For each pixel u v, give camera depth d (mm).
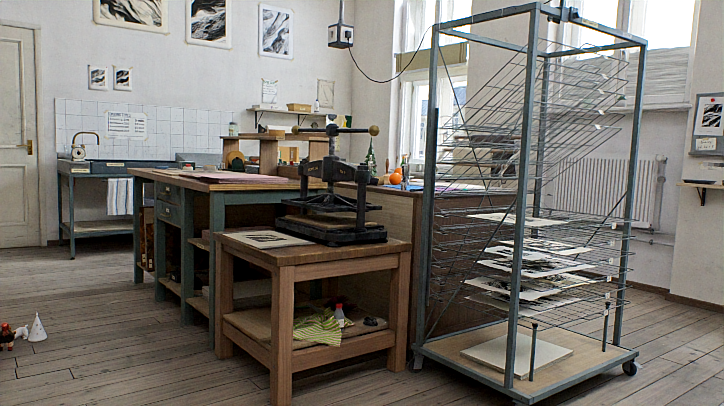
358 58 7270
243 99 6454
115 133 5598
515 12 2068
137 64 5668
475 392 2425
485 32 5501
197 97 6104
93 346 2792
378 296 2896
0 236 5086
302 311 2781
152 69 5768
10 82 5002
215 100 6239
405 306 2586
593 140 4747
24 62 5049
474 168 5233
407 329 2714
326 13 7041
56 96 5241
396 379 2531
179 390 2333
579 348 2666
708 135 3879
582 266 2597
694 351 3054
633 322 3555
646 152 4382
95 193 5555
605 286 4527
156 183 3513
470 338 2750
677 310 3881
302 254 2183
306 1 6837
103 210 5621
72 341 2850
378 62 6926
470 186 3205
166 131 5921
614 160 4495
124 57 5582
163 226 3571
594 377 2640
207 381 2432
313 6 6908
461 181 5366
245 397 2292
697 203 3965
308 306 2839
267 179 2866
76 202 5454
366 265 2419
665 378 2661
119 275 4279
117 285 3984
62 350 2724
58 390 2292
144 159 5810
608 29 2325
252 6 6393
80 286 3921
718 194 3852
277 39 6640
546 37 4932
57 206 5352
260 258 2231
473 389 2455
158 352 2745
